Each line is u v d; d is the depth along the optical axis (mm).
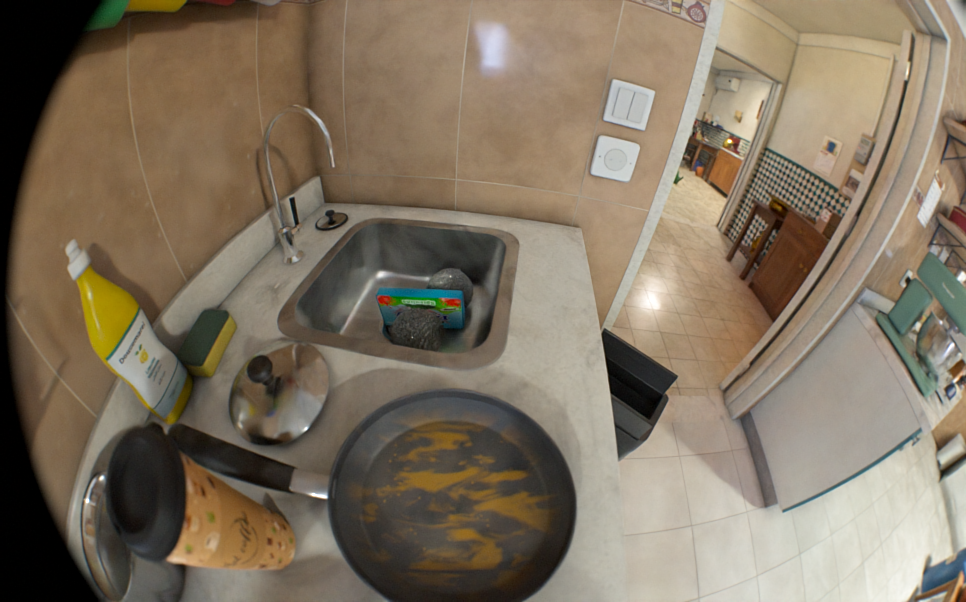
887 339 557
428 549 178
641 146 498
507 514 213
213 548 59
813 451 769
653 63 387
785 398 1015
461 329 527
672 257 2448
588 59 396
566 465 224
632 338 1641
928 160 286
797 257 1730
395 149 511
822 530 747
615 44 372
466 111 467
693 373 1502
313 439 225
